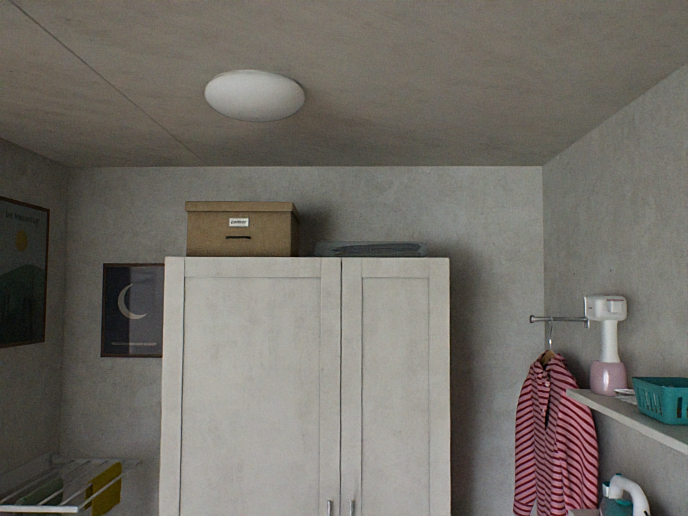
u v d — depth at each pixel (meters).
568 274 2.426
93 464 2.767
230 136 2.288
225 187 2.826
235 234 2.262
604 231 2.065
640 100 1.800
